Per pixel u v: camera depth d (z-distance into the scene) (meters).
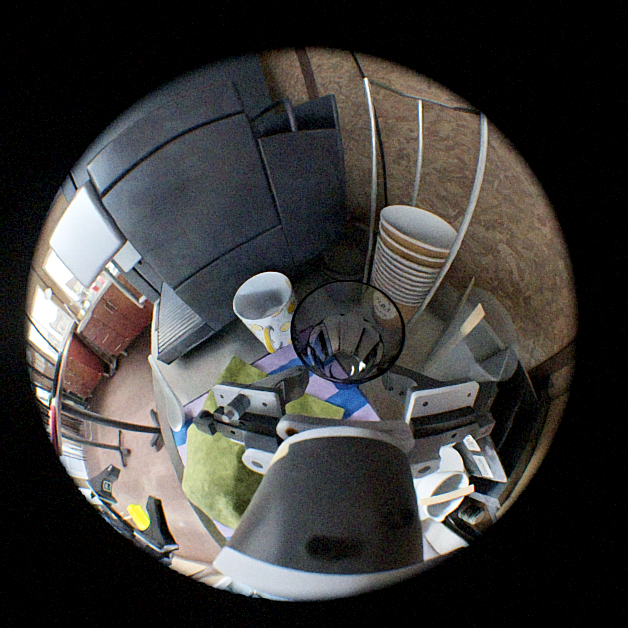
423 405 0.062
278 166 0.143
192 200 0.126
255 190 0.156
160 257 0.147
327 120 0.115
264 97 0.148
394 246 0.123
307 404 0.209
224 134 0.085
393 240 0.119
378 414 0.188
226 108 0.059
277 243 0.230
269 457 0.056
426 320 0.235
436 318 0.236
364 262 0.229
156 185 0.088
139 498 0.524
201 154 0.092
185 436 0.205
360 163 0.277
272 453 0.061
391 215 0.142
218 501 0.120
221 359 0.271
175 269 0.171
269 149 0.121
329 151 0.147
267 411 0.082
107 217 0.070
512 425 0.080
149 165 0.067
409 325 0.177
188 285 0.197
